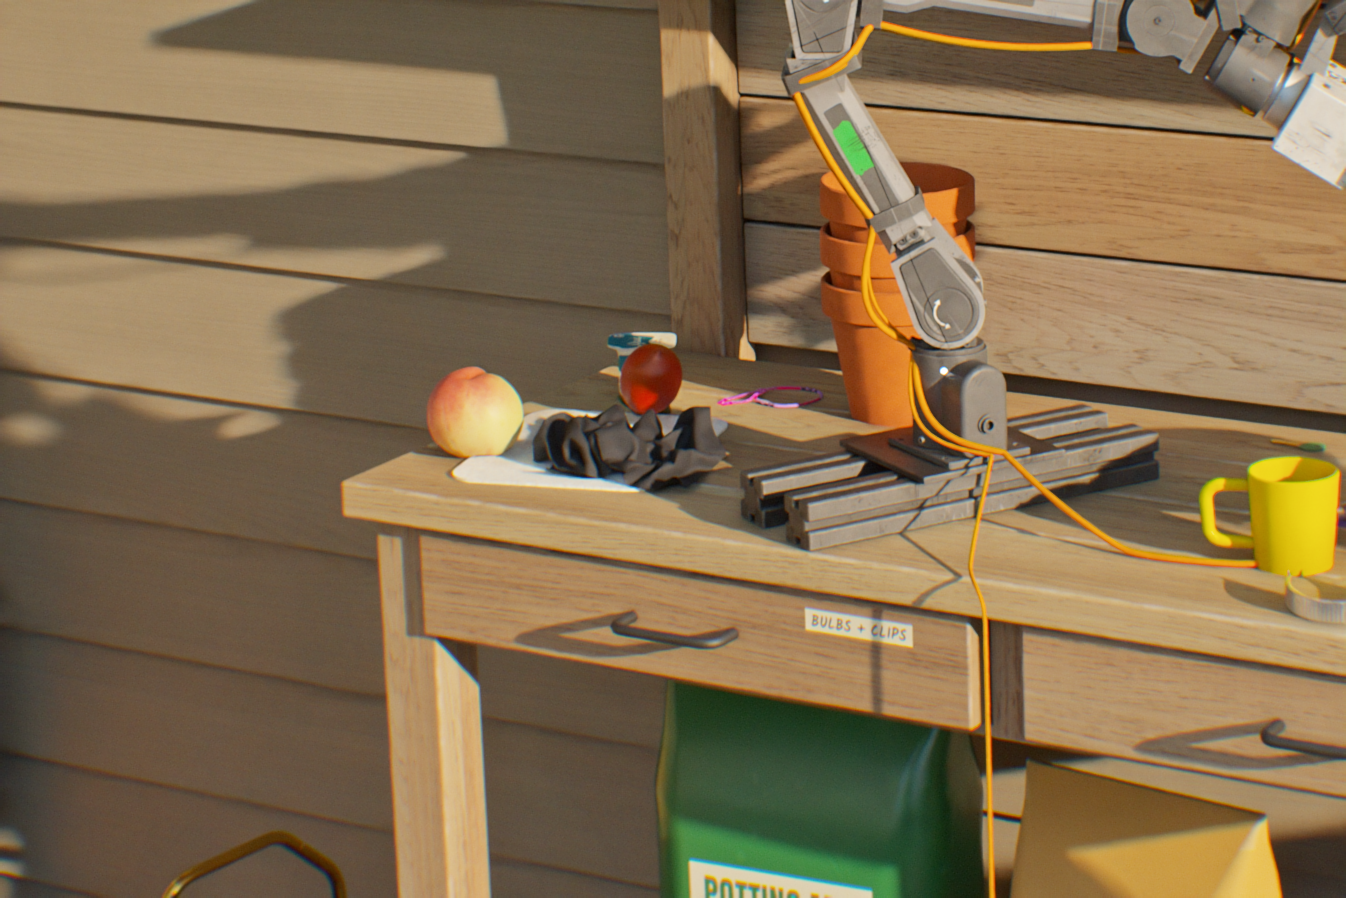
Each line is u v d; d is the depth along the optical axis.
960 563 3.015
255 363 4.073
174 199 4.088
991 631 3.025
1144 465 3.210
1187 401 3.505
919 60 3.539
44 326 4.223
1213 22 3.075
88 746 4.314
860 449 3.172
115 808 4.321
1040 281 3.519
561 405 3.508
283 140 4.002
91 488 4.233
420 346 3.956
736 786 3.452
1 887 4.445
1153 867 3.265
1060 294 3.510
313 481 4.067
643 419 3.343
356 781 4.118
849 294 3.369
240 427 4.111
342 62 3.934
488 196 3.873
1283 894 3.556
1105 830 3.303
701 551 3.107
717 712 3.479
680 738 3.485
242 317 4.075
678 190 3.657
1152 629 2.902
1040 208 3.503
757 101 3.641
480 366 3.919
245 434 4.108
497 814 4.024
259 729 4.180
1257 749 2.889
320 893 4.179
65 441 4.244
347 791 4.126
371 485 3.278
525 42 3.811
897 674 3.046
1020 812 3.678
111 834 4.329
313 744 4.143
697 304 3.672
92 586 4.266
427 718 3.321
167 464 4.171
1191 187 3.419
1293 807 3.526
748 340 3.706
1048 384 3.578
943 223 3.352
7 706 4.372
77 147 4.151
